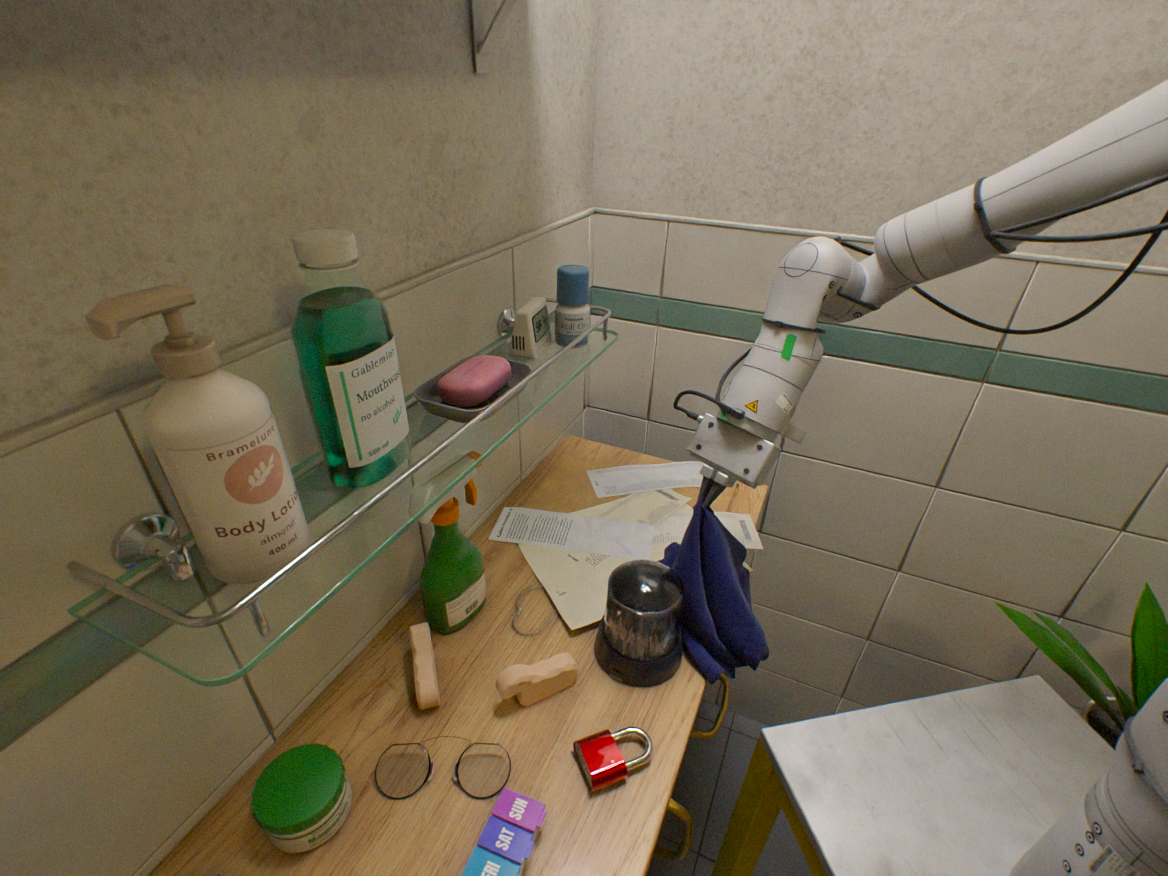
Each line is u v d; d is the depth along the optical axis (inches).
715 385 41.32
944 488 38.18
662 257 38.35
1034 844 20.37
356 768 22.45
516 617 28.83
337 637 25.33
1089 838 17.24
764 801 26.46
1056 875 18.37
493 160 27.69
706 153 34.56
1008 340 32.54
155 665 17.75
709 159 34.65
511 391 22.38
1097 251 29.36
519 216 31.05
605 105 35.56
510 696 23.91
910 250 20.80
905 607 43.87
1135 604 36.77
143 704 17.71
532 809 20.42
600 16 33.33
